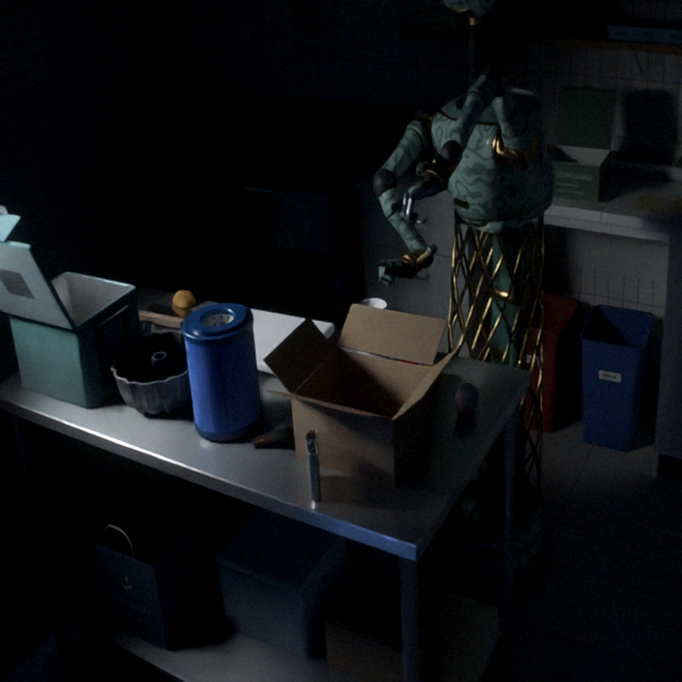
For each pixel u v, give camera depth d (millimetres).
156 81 4867
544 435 3778
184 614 2621
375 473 1989
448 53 3899
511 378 2318
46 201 4290
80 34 4330
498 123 2457
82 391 2346
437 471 2008
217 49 4659
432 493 1943
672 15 3421
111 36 4519
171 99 4938
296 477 2034
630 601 2914
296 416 2050
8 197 4078
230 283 4442
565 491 3446
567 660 2732
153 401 2259
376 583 2512
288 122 4545
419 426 2061
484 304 3795
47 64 4163
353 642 2386
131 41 4652
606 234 3841
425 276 3668
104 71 4512
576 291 4037
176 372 2466
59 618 2739
